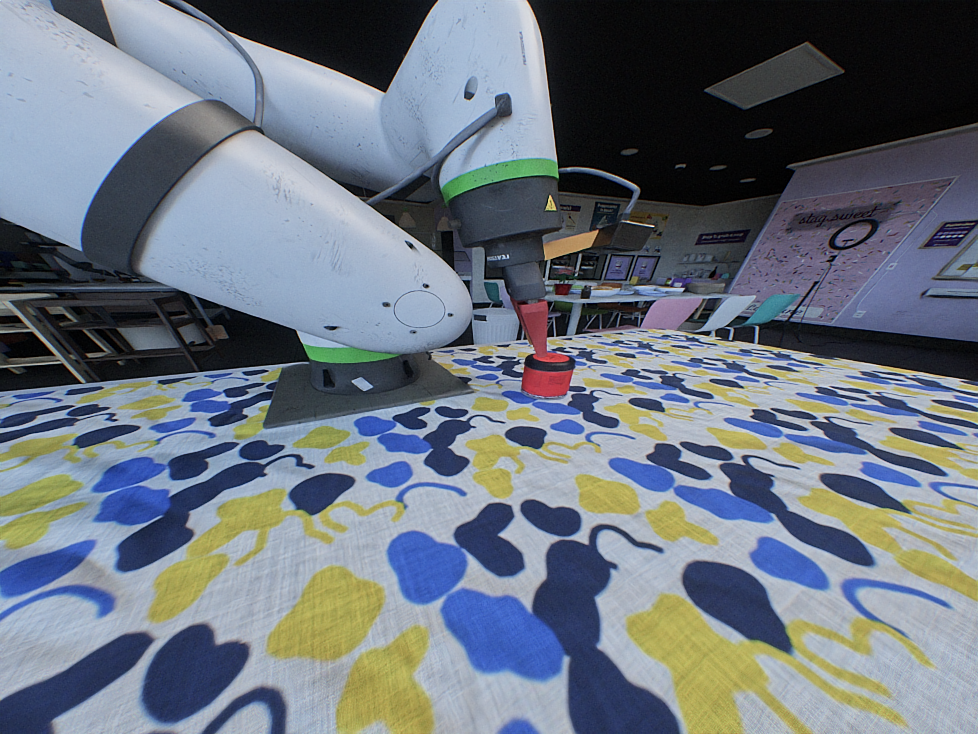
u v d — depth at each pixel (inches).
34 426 12.08
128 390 15.74
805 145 127.00
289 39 72.97
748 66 79.78
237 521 7.71
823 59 76.31
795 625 5.61
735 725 4.35
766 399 15.91
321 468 9.81
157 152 3.90
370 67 82.57
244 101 8.63
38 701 4.47
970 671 4.99
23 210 4.13
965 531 7.76
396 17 66.14
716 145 128.40
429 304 7.21
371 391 14.99
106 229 4.27
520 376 18.83
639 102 97.27
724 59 77.34
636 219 218.75
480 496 8.70
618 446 11.34
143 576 6.30
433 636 5.35
